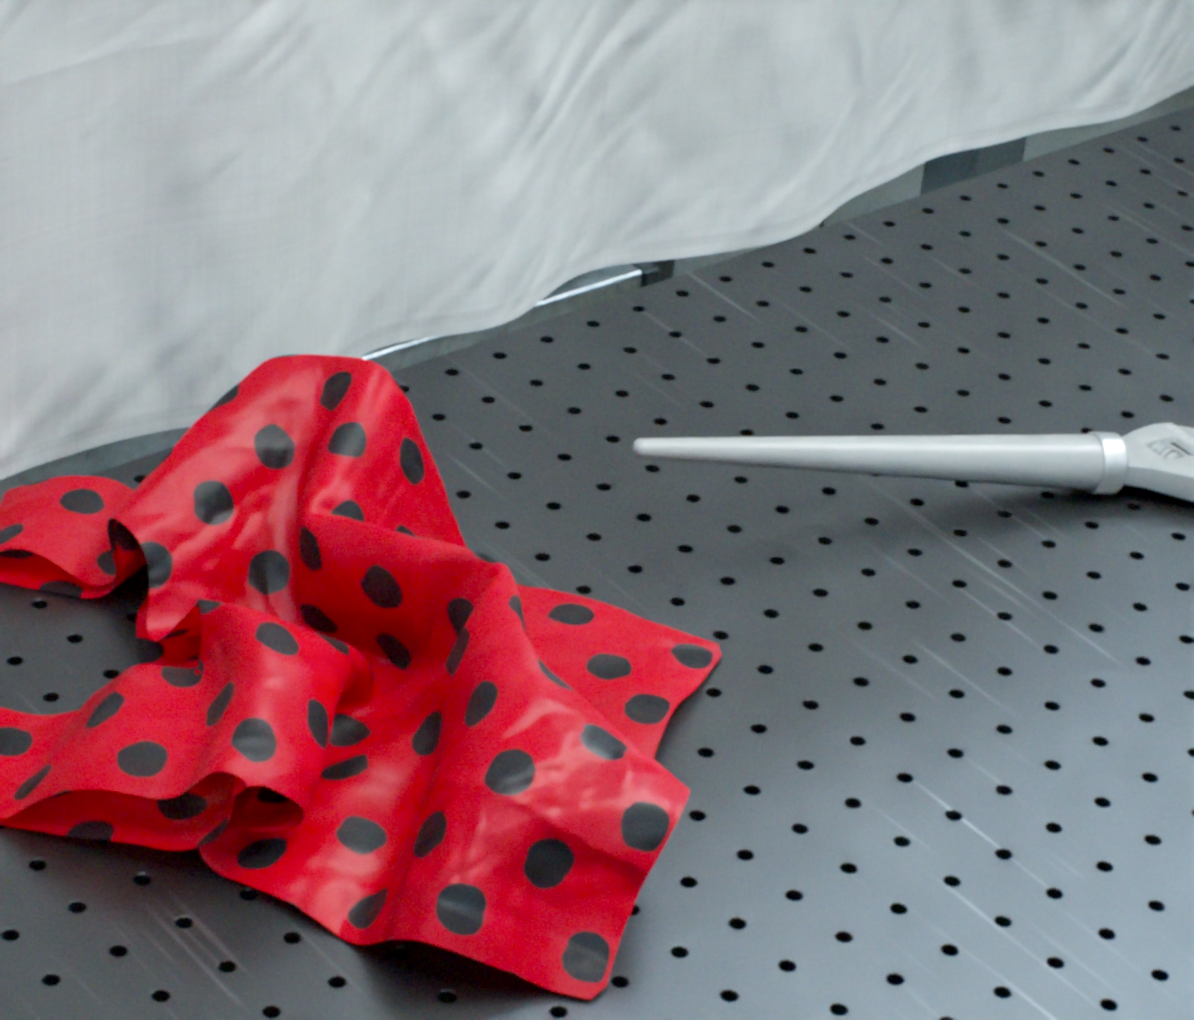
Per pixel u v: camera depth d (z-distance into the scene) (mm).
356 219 1260
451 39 1245
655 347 1334
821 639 1170
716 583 1194
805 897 1047
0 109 1116
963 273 1418
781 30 1353
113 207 1177
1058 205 1476
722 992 1007
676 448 1203
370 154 1250
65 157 1149
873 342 1354
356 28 1204
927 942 1034
